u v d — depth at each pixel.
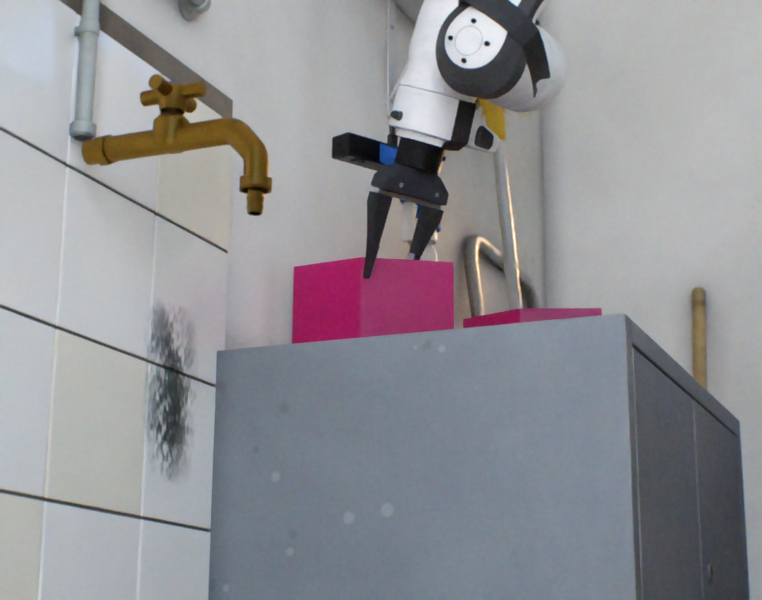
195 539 1.441
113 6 1.410
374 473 1.414
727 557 1.723
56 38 1.301
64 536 1.241
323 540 1.418
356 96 1.956
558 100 2.805
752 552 2.458
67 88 1.310
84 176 1.322
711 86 2.688
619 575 1.296
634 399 1.357
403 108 1.602
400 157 1.620
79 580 1.255
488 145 1.653
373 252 1.619
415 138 1.606
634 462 1.329
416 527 1.383
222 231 1.555
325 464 1.437
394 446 1.412
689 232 2.637
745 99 2.656
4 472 1.175
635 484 1.324
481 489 1.367
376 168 1.690
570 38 2.827
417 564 1.374
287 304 1.701
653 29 2.762
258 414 1.480
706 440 1.670
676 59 2.729
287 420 1.466
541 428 1.358
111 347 1.341
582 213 2.729
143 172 1.417
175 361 1.437
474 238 2.303
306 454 1.448
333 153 1.655
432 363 1.418
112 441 1.322
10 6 1.242
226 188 1.572
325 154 1.843
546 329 1.379
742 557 1.821
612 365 1.345
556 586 1.316
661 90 2.725
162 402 1.407
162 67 1.476
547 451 1.350
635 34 2.774
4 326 1.193
